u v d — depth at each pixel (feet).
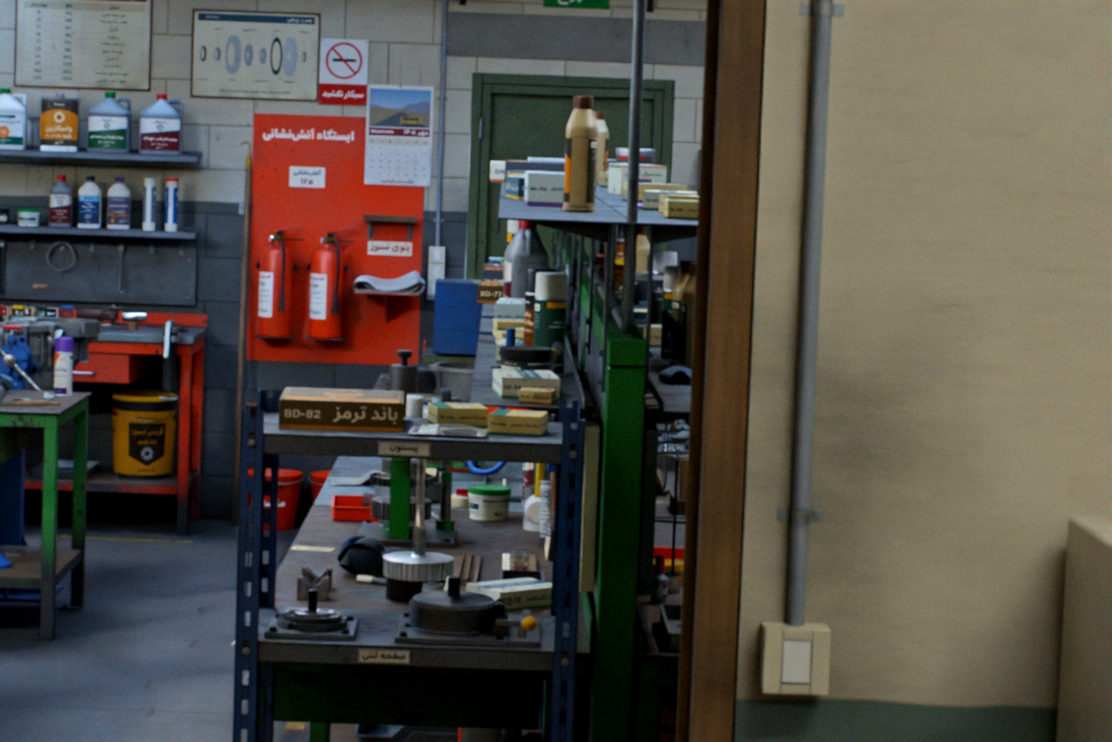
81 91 39.081
